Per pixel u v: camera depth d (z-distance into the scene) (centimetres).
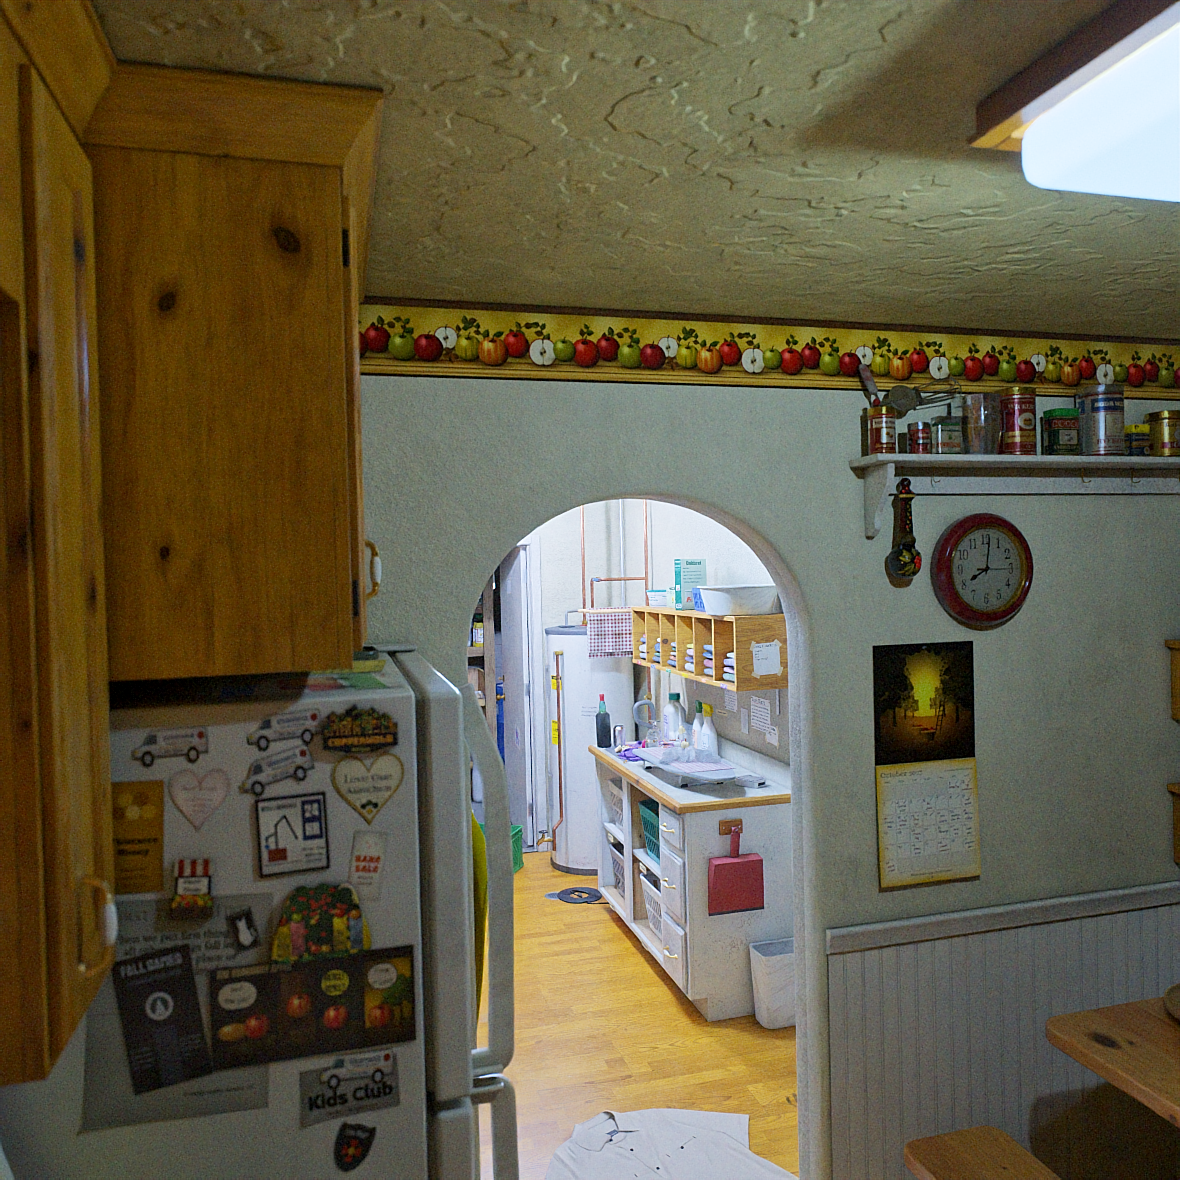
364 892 123.3
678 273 188.6
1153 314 229.4
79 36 96.9
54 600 91.1
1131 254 183.7
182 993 117.5
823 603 229.2
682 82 114.7
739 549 442.5
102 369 111.2
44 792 90.2
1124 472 250.7
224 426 114.9
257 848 119.8
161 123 111.0
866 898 233.0
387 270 182.4
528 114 121.8
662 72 112.3
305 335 117.3
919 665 236.3
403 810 124.7
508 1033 134.5
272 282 116.2
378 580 156.3
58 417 92.1
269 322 116.2
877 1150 233.6
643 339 216.4
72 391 100.5
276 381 116.4
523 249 172.5
